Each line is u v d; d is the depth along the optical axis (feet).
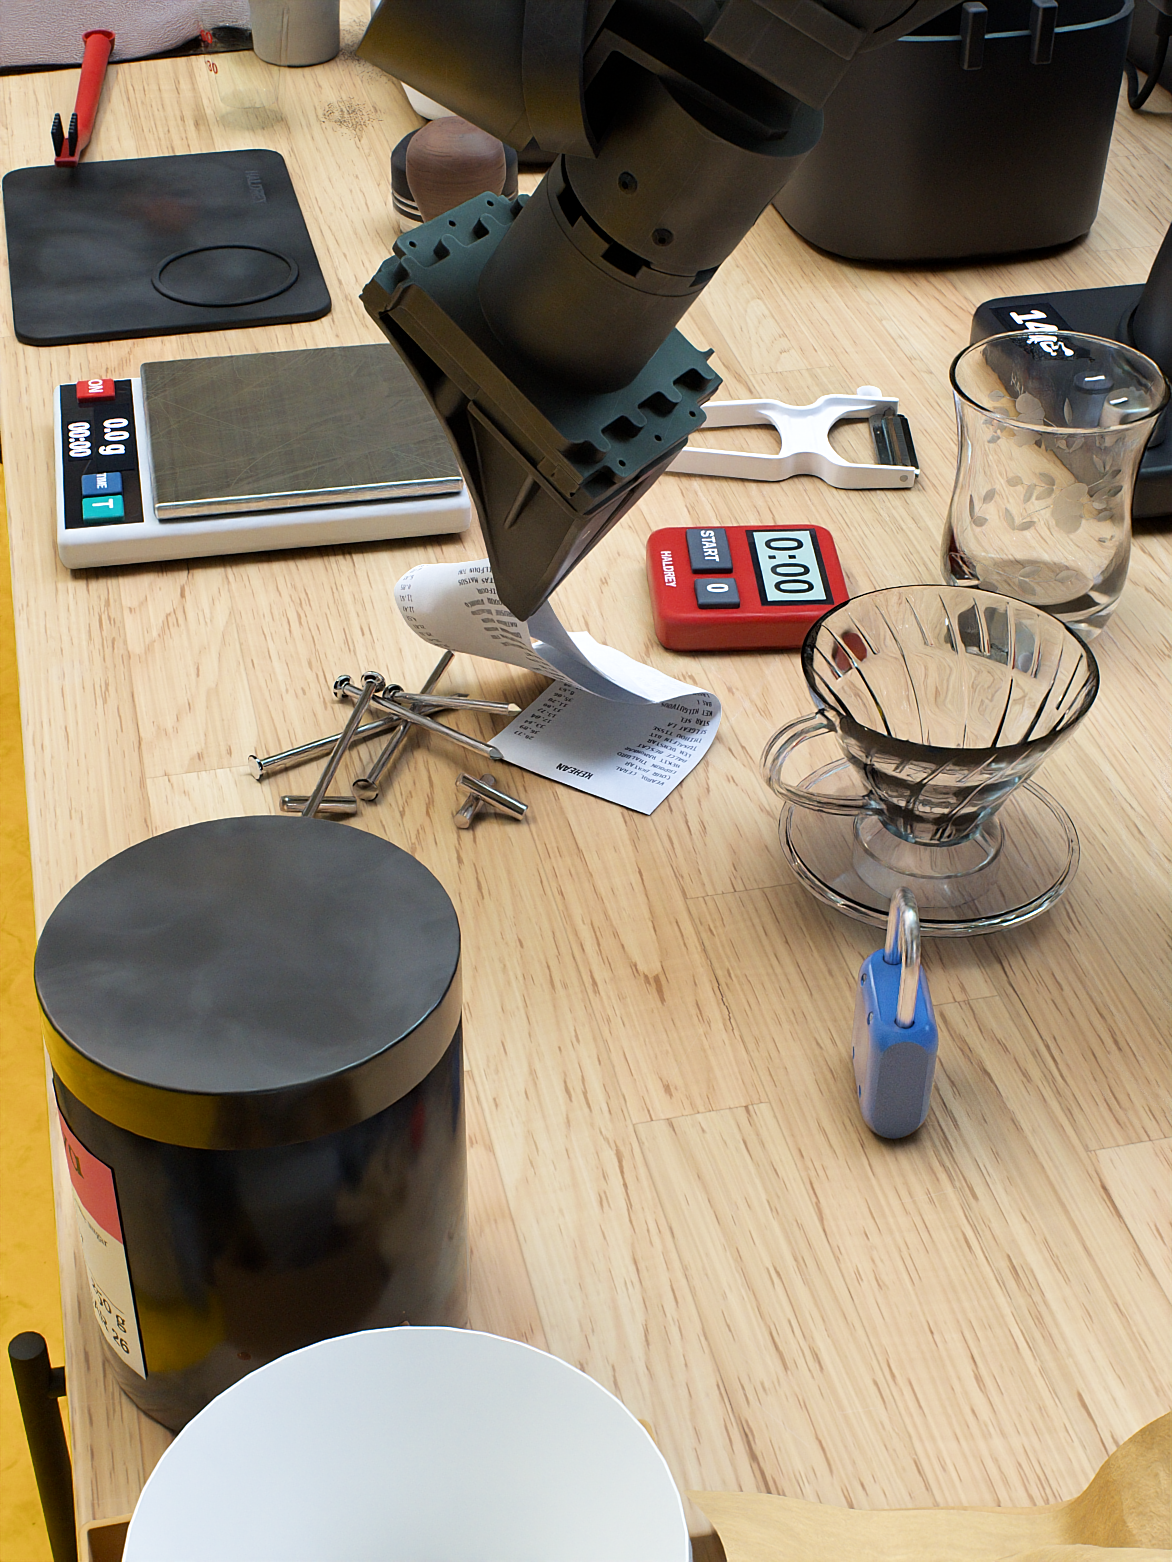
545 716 2.776
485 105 2.052
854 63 3.586
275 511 3.037
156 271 3.723
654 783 2.671
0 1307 5.913
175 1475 1.501
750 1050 2.325
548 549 2.463
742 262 3.816
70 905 1.843
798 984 2.404
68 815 2.624
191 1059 1.703
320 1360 1.571
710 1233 2.131
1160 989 2.401
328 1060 1.703
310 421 3.179
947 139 3.645
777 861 2.565
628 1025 2.353
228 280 3.711
